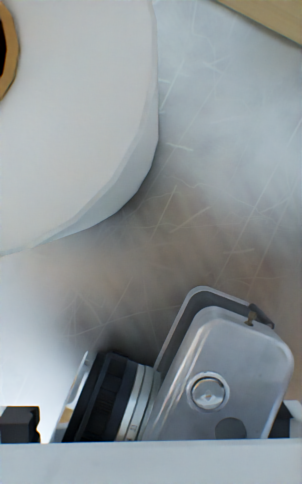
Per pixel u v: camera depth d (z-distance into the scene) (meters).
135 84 0.105
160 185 0.209
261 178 0.209
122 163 0.106
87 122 0.105
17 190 0.106
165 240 0.210
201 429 0.153
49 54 0.104
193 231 0.210
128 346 0.214
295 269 0.212
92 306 0.212
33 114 0.105
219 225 0.210
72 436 0.163
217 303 0.178
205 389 0.150
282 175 0.209
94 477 0.113
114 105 0.105
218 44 0.205
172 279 0.212
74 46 0.104
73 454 0.123
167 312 0.213
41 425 0.216
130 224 0.210
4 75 0.103
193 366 0.152
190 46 0.205
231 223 0.210
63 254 0.211
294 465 0.117
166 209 0.210
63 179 0.106
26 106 0.105
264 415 0.153
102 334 0.213
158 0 0.204
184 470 0.116
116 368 0.176
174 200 0.209
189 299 0.201
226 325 0.151
